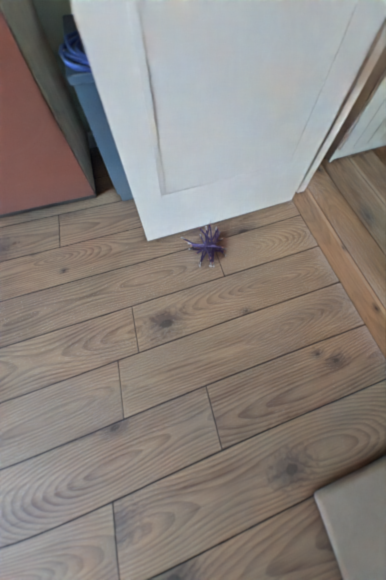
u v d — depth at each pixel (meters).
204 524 0.599
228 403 0.711
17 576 0.551
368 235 0.985
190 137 0.630
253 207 1.008
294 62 0.561
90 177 0.956
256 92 0.590
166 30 0.437
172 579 0.557
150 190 0.737
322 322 0.824
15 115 0.662
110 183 1.092
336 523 0.576
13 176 0.801
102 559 0.570
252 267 0.919
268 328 0.811
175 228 0.946
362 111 0.948
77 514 0.605
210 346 0.782
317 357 0.773
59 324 0.809
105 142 0.799
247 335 0.800
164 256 0.931
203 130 0.626
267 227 0.999
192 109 0.571
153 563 0.569
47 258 0.918
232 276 0.896
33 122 0.689
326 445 0.672
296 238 0.976
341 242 0.969
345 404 0.717
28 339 0.790
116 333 0.797
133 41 0.433
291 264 0.922
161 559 0.572
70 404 0.707
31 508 0.608
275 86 0.594
